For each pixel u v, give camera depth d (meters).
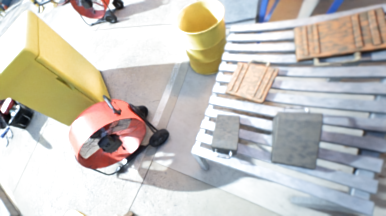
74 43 3.505
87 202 1.986
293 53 1.340
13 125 3.165
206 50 1.452
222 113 0.986
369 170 0.630
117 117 1.384
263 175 0.765
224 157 0.822
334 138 0.689
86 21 3.595
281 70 0.875
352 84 0.723
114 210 1.767
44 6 5.717
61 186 2.300
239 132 0.894
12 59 1.430
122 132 1.732
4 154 3.456
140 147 1.838
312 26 0.847
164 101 1.922
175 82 1.926
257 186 1.172
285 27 0.941
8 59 1.484
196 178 1.447
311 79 1.220
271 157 0.764
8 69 1.481
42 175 2.588
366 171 0.640
